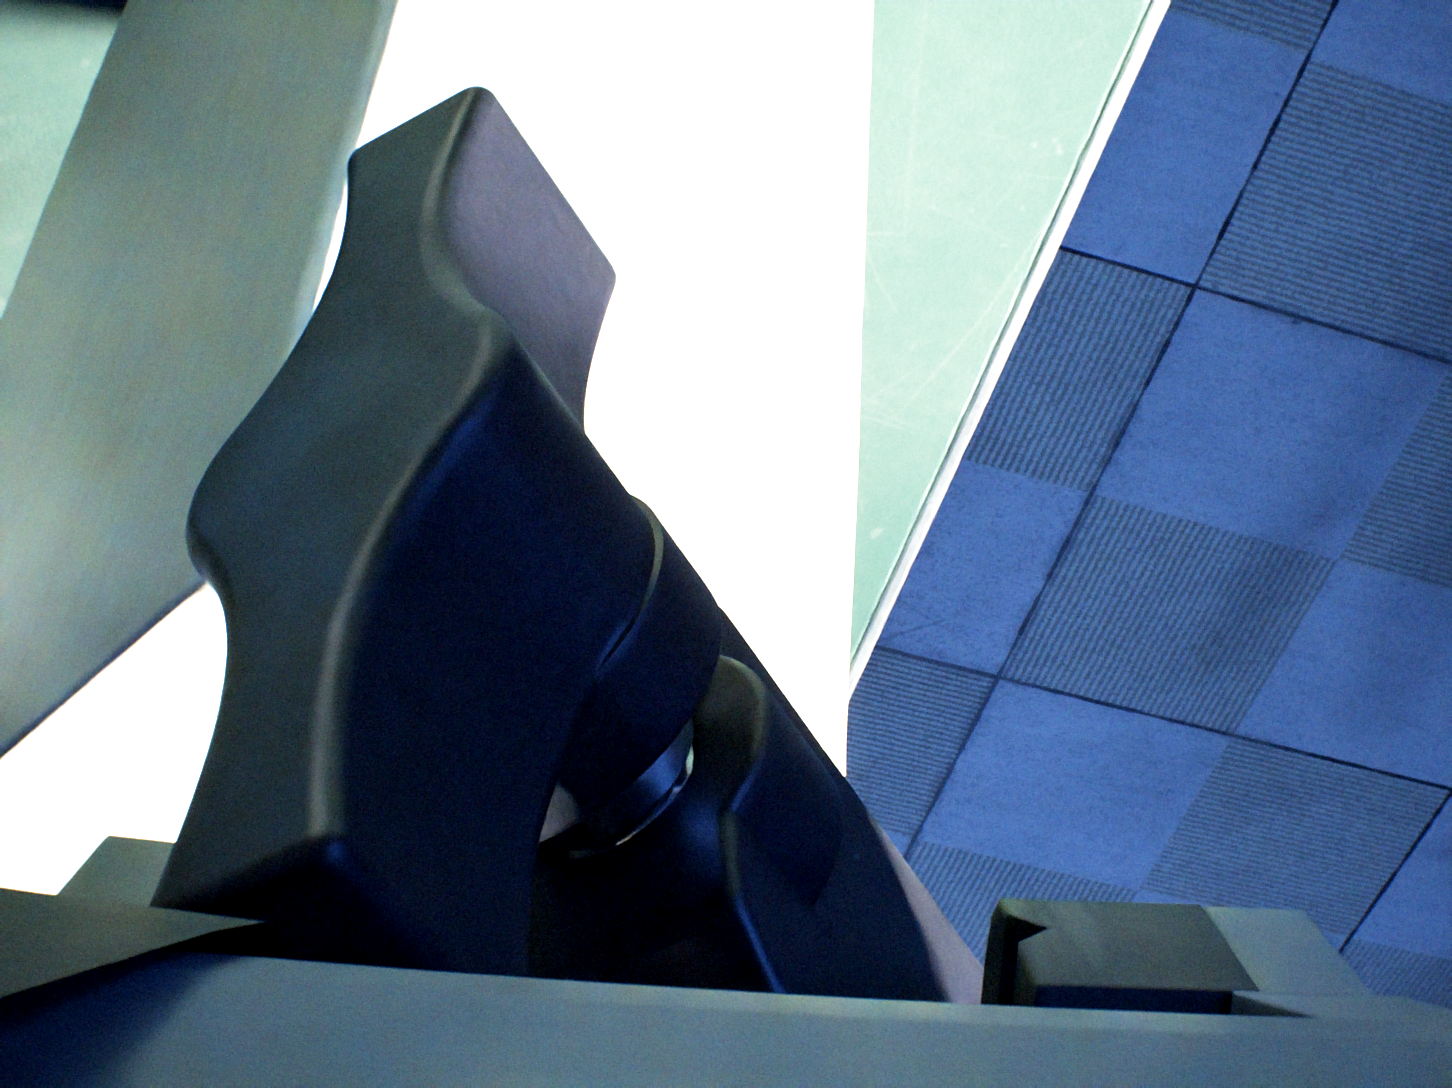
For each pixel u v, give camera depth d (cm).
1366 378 149.0
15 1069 6.6
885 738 170.0
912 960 13.5
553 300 13.5
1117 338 148.2
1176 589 160.3
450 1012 7.3
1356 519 156.0
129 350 26.5
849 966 12.5
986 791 172.8
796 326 28.9
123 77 33.7
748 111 30.6
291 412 11.9
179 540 22.2
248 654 10.4
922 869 178.1
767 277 29.0
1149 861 176.5
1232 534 157.2
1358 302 145.6
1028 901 12.7
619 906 11.9
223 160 27.8
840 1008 7.7
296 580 10.7
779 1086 6.9
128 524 23.5
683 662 11.8
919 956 13.6
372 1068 6.8
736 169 29.7
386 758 10.0
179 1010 7.1
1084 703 167.1
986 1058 7.2
